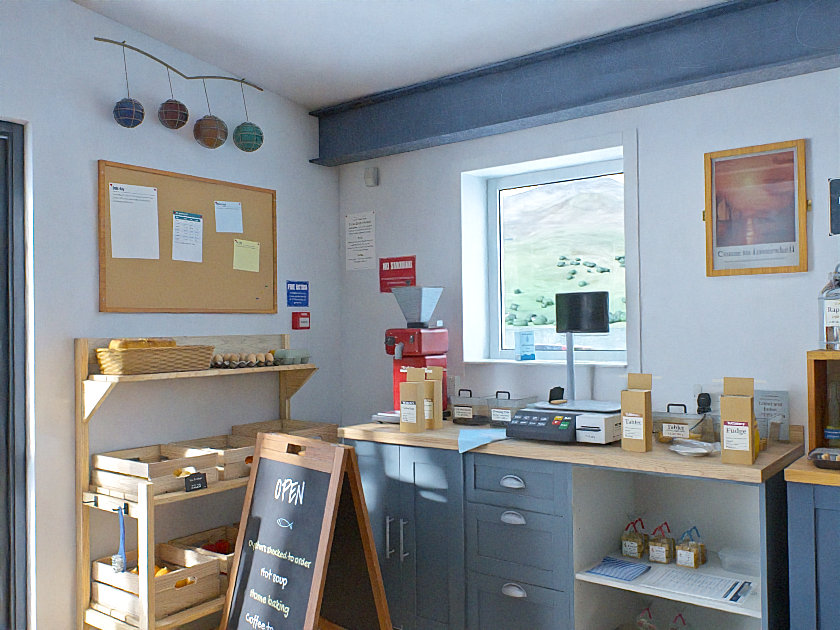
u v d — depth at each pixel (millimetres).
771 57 2579
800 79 2660
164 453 3080
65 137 2858
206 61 3368
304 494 2602
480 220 3668
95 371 2935
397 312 3787
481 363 3448
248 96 3560
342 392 4018
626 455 2436
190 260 3271
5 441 2751
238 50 3239
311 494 2573
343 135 3812
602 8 2732
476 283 3630
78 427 2845
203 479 2777
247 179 3546
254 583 2695
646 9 2722
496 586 2768
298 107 3813
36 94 2775
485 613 2806
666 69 2801
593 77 2980
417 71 3353
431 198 3657
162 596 2678
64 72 2860
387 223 3828
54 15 2834
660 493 2945
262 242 3593
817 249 2626
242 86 3533
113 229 2990
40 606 2751
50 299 2801
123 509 2639
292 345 3750
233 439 3331
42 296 2778
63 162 2850
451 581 2890
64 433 2833
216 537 3309
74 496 2859
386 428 3163
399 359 3389
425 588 2977
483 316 3673
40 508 2758
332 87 3583
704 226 2862
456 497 2877
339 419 4004
